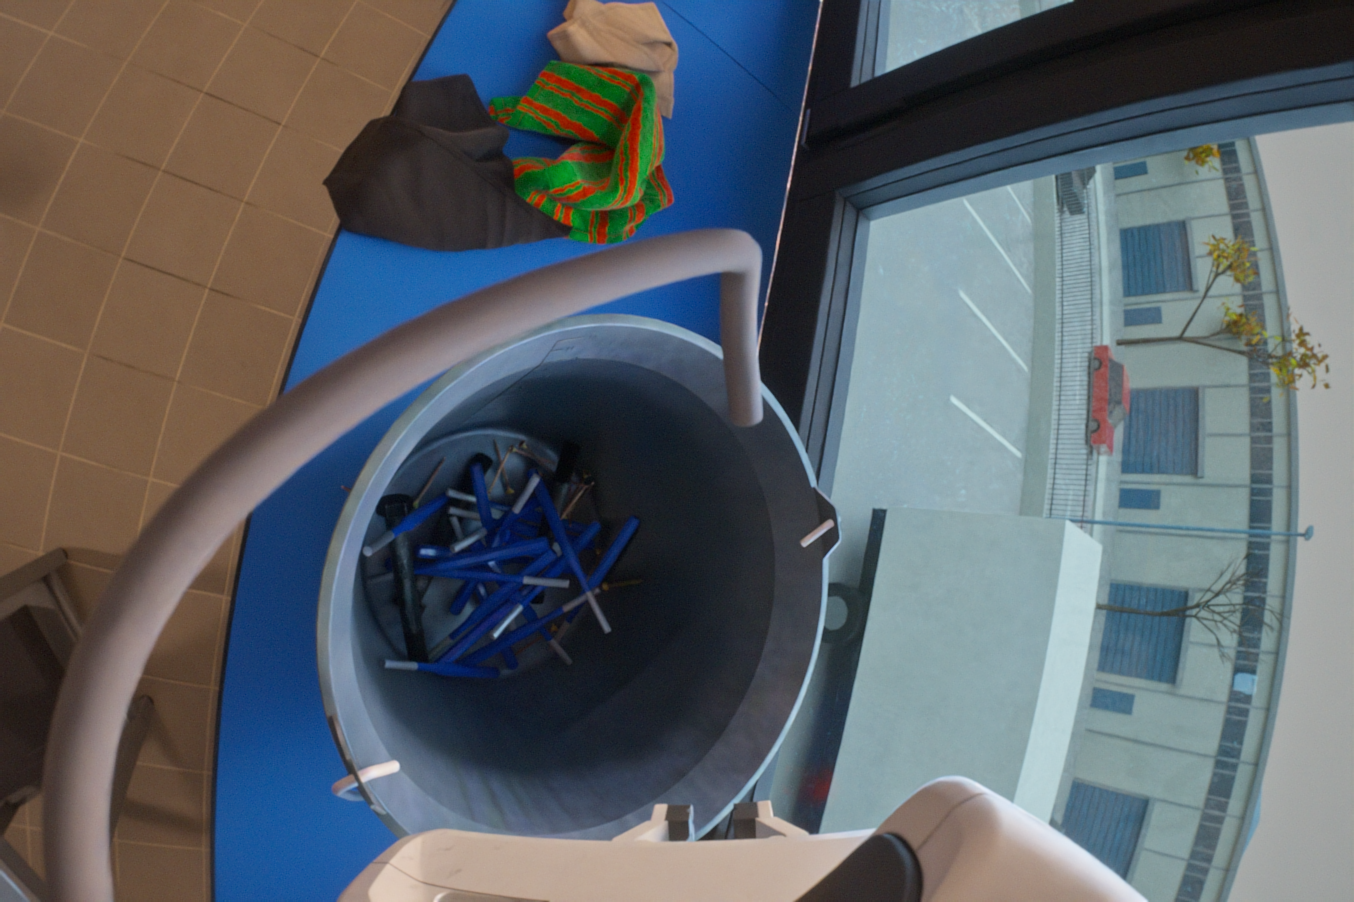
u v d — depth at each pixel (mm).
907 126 571
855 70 671
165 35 811
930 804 63
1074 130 439
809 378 598
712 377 355
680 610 475
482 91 460
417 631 400
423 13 1215
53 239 725
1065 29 439
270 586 363
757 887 132
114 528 843
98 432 821
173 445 930
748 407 73
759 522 426
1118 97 390
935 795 63
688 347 328
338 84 1102
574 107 495
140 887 777
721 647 438
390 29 1165
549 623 514
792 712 387
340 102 1112
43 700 582
